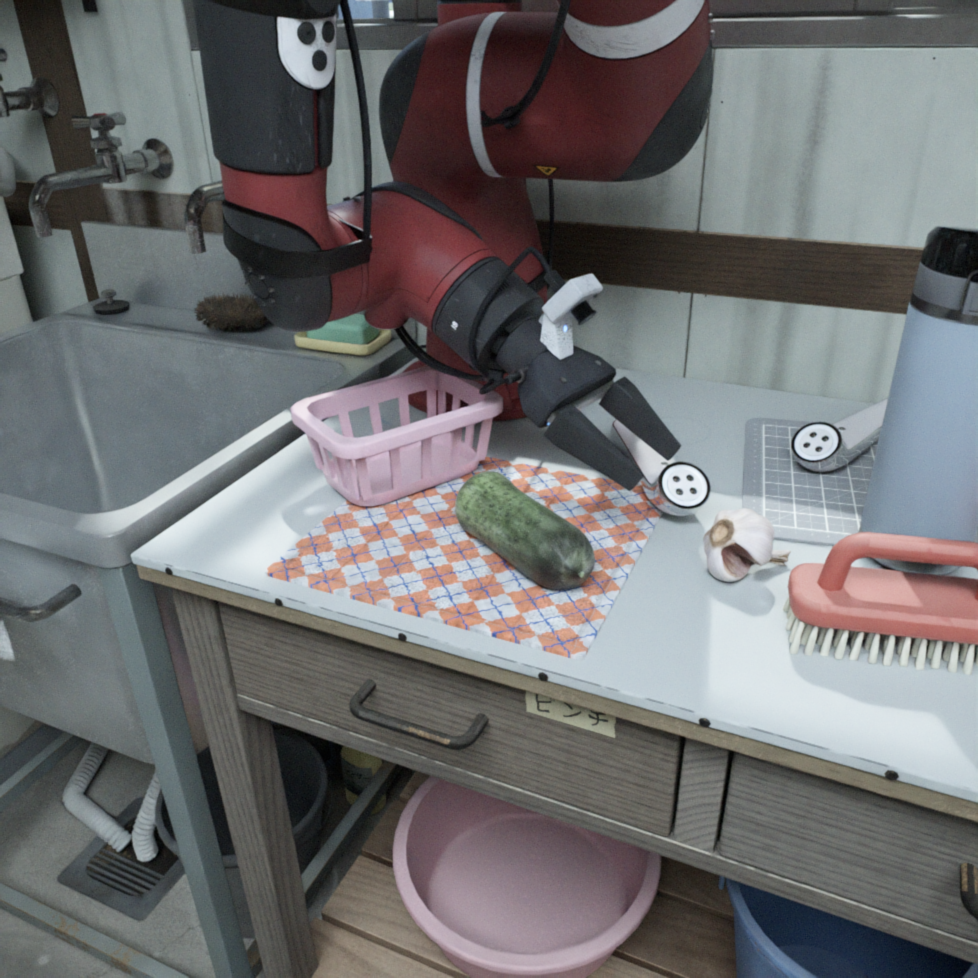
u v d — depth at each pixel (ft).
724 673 1.895
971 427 1.947
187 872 3.167
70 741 4.729
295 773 4.427
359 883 3.778
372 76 3.384
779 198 2.976
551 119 2.343
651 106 2.195
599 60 2.085
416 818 3.673
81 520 2.508
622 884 3.720
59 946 4.176
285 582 2.232
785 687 1.852
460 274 2.269
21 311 4.415
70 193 4.294
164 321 4.112
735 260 3.122
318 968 3.447
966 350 1.874
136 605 2.566
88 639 2.823
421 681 2.228
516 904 3.661
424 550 2.327
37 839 4.721
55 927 4.014
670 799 2.051
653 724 1.865
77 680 2.989
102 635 2.774
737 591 2.156
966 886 1.736
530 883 3.747
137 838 4.449
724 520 2.165
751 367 3.281
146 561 2.347
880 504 2.149
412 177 2.741
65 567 2.668
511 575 2.216
